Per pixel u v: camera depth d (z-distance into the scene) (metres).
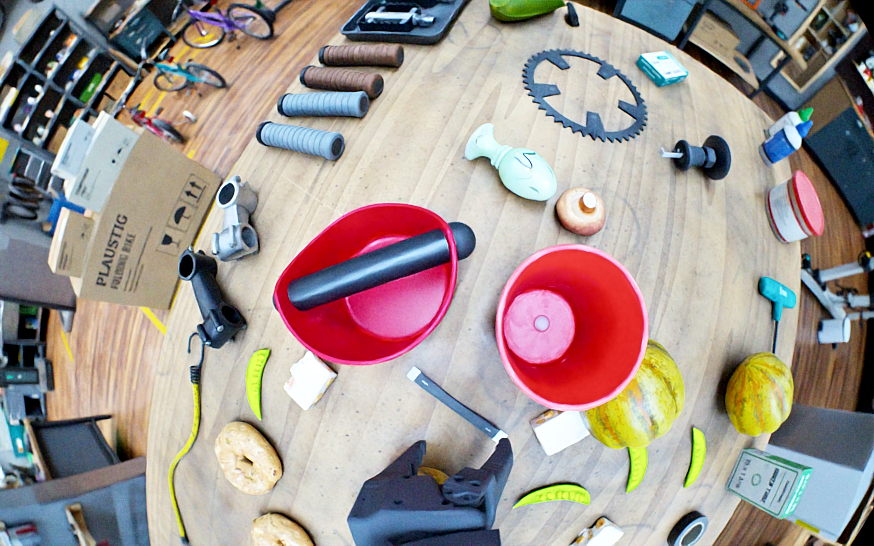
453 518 0.092
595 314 0.208
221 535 0.239
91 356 1.404
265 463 0.232
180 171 1.114
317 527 0.234
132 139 0.774
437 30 0.336
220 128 1.518
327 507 0.239
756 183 0.232
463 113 0.301
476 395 0.246
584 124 0.281
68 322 1.488
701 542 0.152
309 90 0.342
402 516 0.094
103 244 0.805
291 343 0.277
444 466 0.236
